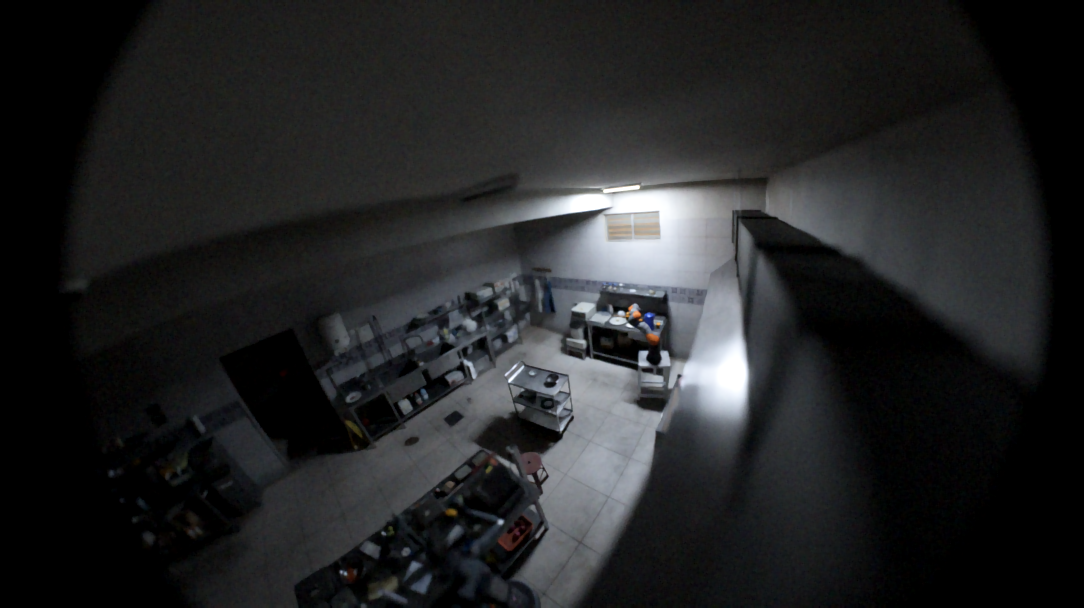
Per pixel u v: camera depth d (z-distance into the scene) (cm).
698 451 74.2
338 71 20.0
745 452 52.5
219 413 163.6
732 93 40.3
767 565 17.8
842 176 77.7
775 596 12.2
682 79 36.4
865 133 48.0
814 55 20.9
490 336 514.1
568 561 161.5
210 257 67.8
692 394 111.5
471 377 467.2
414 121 41.7
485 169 107.7
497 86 35.6
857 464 13.3
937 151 22.7
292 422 328.9
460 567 93.4
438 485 177.3
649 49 27.5
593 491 232.9
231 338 189.4
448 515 144.4
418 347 425.4
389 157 59.1
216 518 105.4
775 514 23.4
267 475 199.0
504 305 545.0
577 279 539.1
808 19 14.6
